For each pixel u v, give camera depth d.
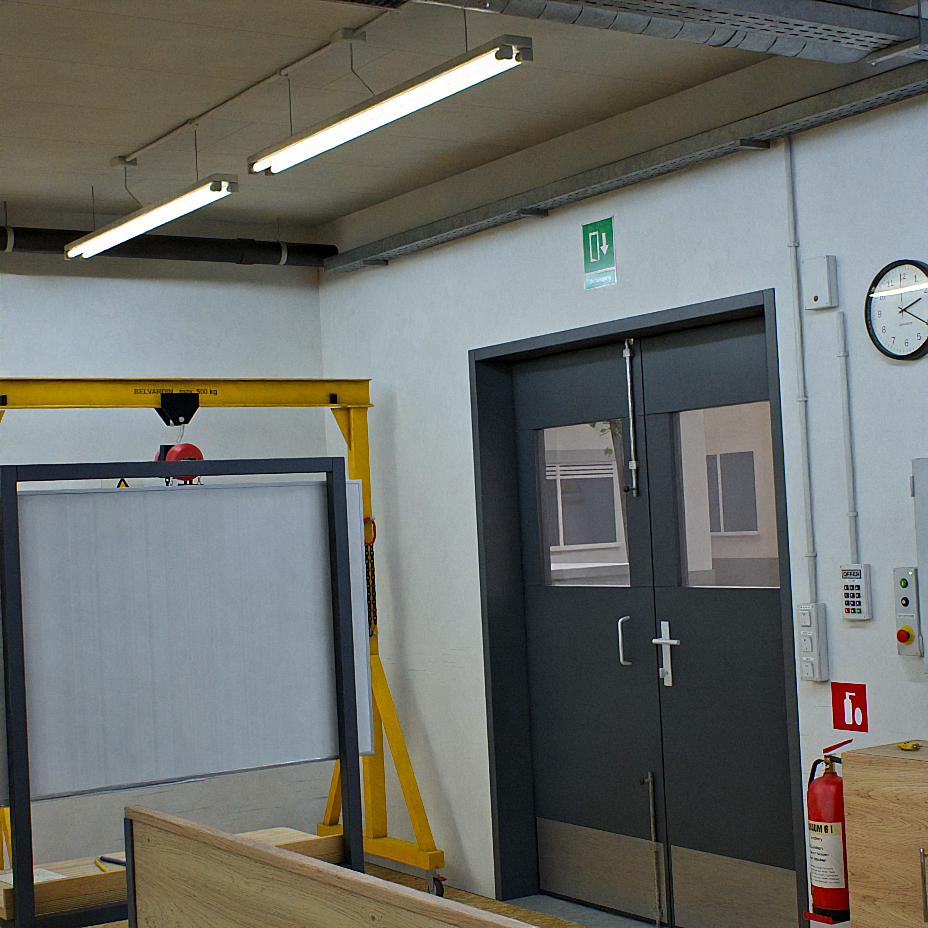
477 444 7.022
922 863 4.569
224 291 7.905
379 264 7.599
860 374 5.208
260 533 3.338
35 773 3.066
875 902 4.775
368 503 7.482
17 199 7.167
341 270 7.867
